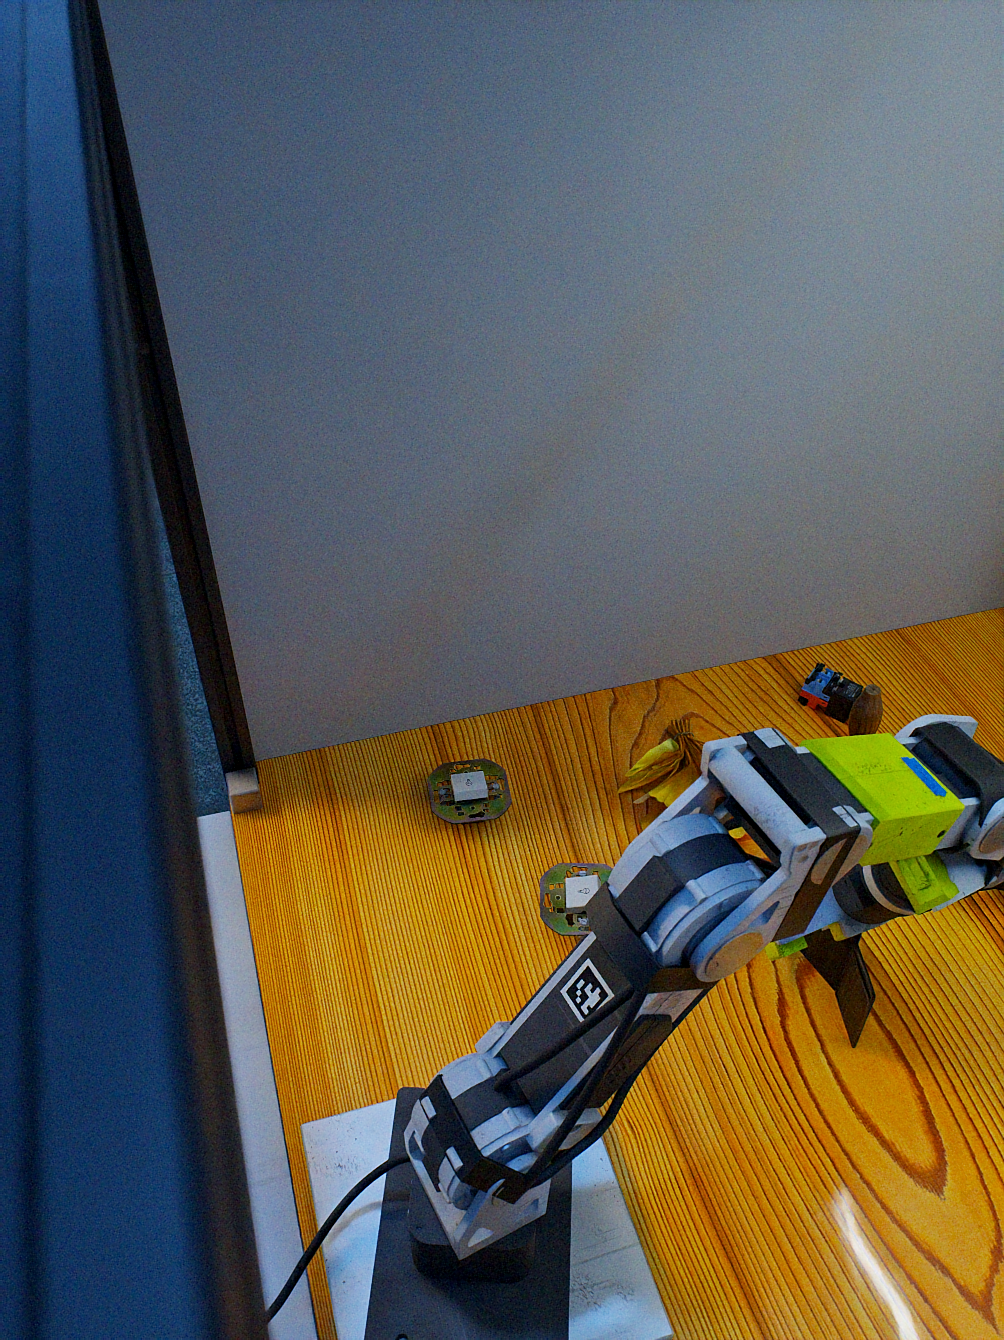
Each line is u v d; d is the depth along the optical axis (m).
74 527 0.119
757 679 1.205
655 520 1.058
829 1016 0.930
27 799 0.095
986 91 0.868
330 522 0.958
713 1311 0.774
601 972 0.666
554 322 0.894
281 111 0.738
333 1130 0.844
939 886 0.713
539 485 0.994
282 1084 0.885
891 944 0.978
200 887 0.113
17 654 0.116
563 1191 0.805
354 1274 0.774
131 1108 0.075
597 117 0.798
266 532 0.947
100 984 0.082
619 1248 0.787
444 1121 0.684
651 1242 0.805
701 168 0.844
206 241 0.779
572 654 1.144
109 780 0.095
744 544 1.111
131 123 0.718
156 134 0.726
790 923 0.634
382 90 0.747
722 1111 0.873
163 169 0.741
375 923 0.989
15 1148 0.080
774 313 0.946
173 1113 0.075
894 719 1.166
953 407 1.070
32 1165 0.073
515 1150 0.680
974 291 0.989
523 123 0.786
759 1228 0.812
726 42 0.789
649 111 0.805
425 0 0.719
